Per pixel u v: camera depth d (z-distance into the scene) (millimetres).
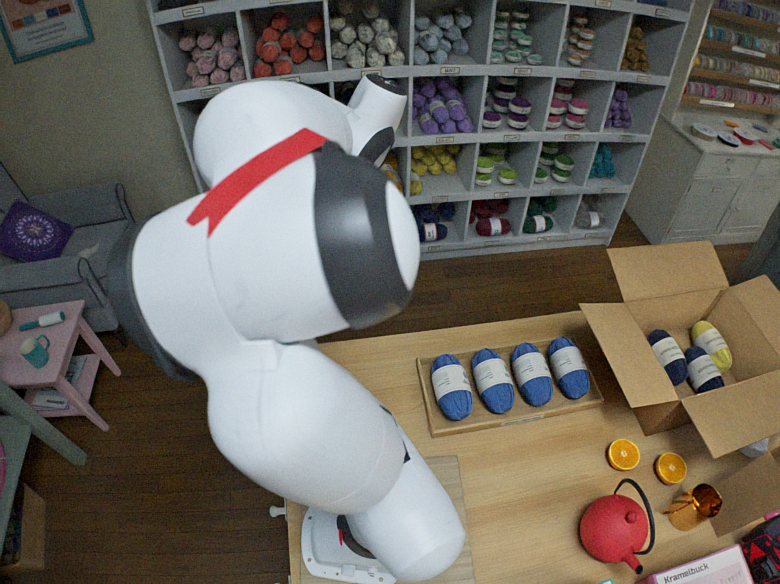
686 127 2075
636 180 2560
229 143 279
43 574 1254
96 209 1983
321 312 248
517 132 1859
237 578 1334
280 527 1469
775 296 908
